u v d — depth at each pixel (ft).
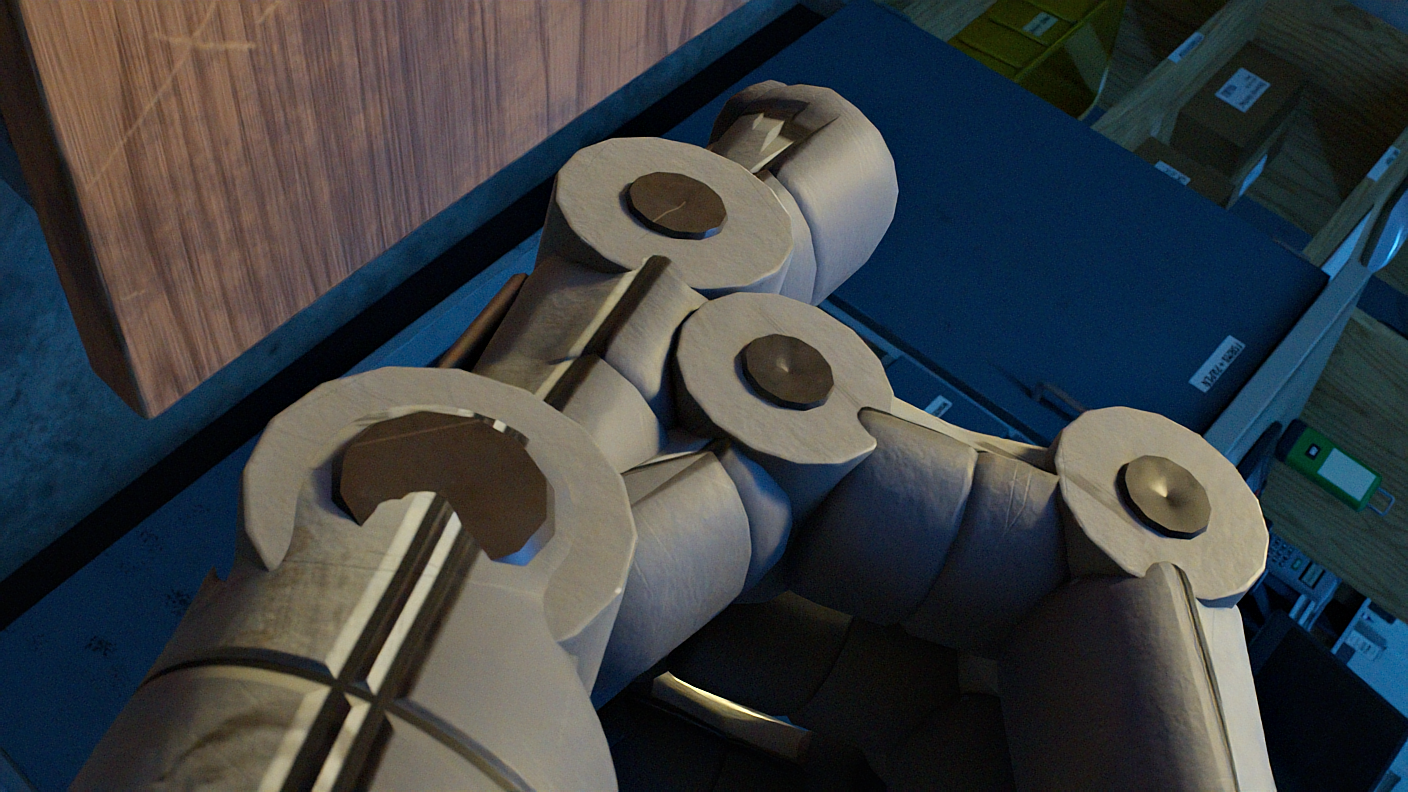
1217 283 7.120
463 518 0.284
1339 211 7.871
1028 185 7.440
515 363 0.346
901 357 6.759
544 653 0.267
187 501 6.141
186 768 0.220
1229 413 6.512
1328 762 7.305
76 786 0.236
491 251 7.333
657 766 0.424
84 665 5.675
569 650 0.278
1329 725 7.410
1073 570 0.351
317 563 0.268
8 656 5.675
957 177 7.447
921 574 0.351
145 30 1.418
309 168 1.710
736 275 0.373
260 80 1.575
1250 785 0.320
